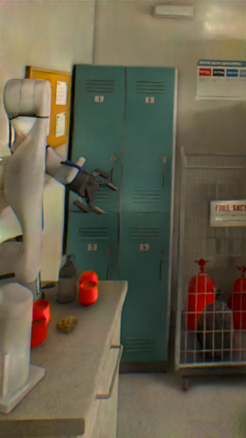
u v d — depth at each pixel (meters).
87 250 2.094
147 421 1.797
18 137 1.055
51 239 1.922
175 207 2.610
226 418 1.825
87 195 1.208
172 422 1.795
